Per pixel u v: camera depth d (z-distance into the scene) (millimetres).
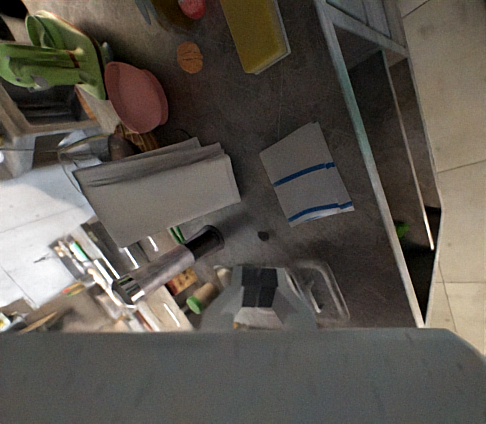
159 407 67
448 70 856
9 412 60
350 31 372
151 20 412
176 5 372
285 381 80
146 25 423
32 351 72
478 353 104
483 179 956
